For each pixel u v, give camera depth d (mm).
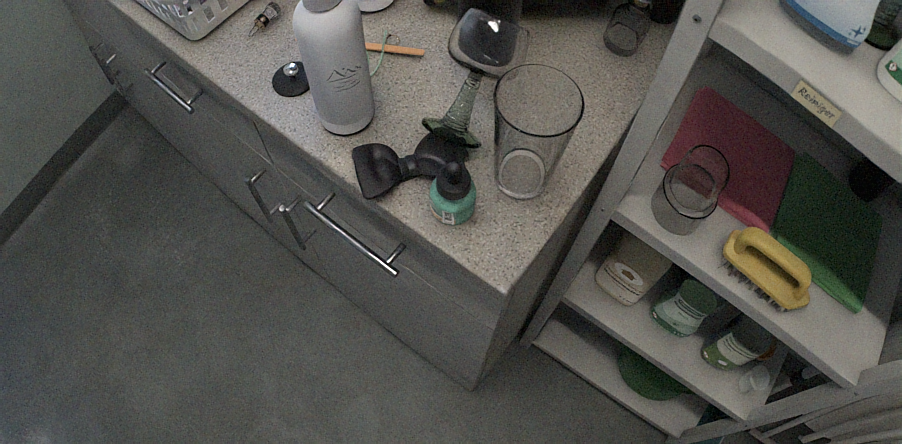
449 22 774
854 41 379
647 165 762
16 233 1581
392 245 788
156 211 1633
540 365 1437
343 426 1356
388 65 735
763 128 786
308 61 562
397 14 781
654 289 1053
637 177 752
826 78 385
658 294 1048
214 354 1432
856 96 378
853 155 779
